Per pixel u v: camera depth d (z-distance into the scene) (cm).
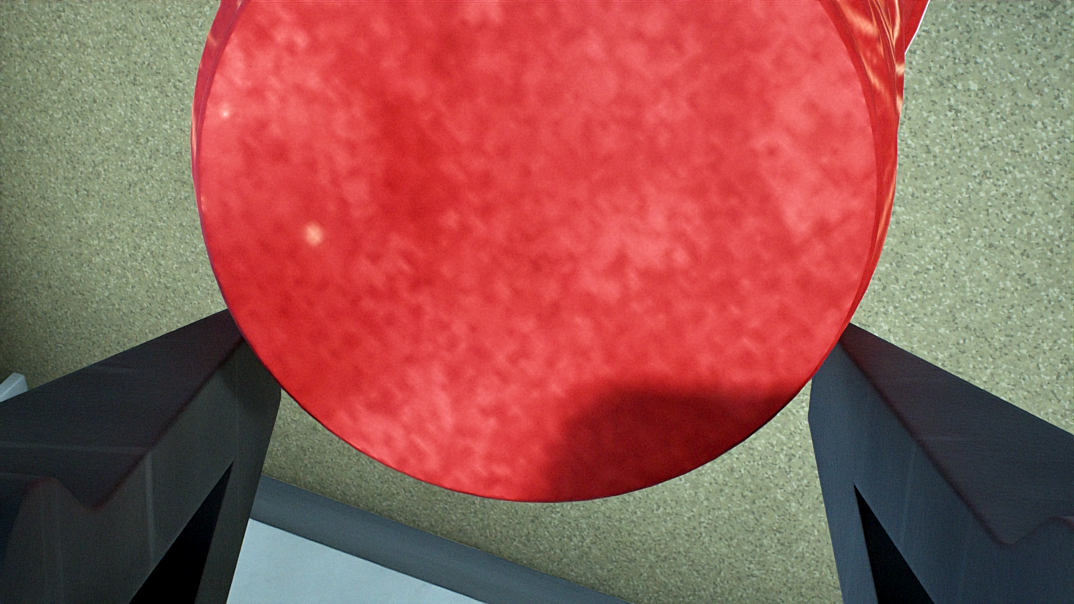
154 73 173.7
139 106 176.8
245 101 16.8
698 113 16.6
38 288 197.3
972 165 140.7
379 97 16.7
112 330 195.5
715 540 172.4
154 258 186.8
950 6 134.9
